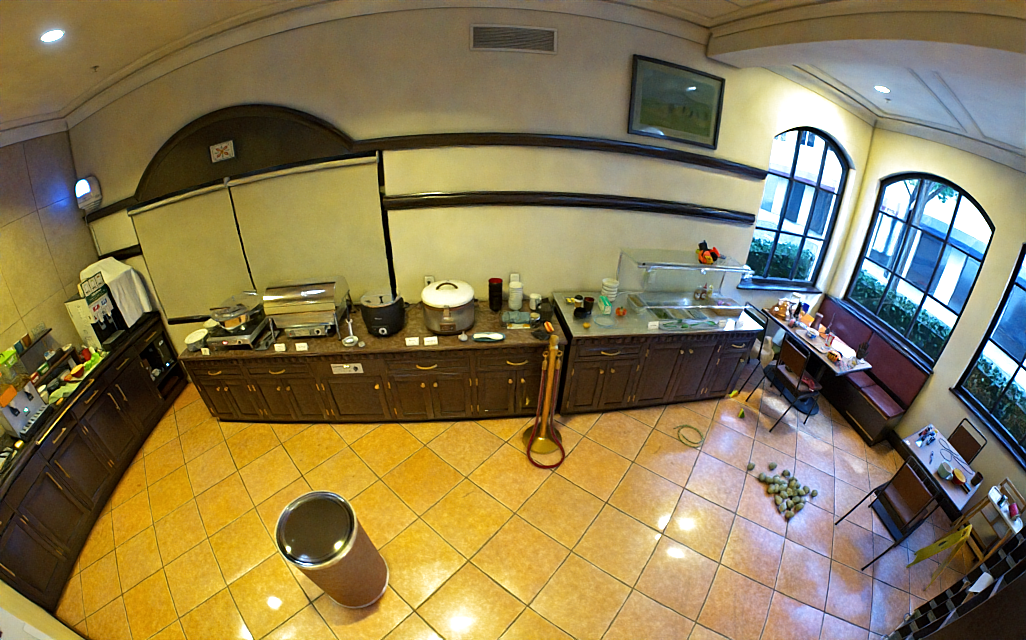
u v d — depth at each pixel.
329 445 2.557
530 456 2.549
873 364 2.609
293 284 2.266
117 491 1.737
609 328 2.492
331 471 2.350
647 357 2.634
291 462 2.371
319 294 2.252
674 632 1.437
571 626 1.531
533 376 2.640
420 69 1.900
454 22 1.736
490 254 2.734
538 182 2.451
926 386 1.960
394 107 2.027
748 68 1.948
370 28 1.675
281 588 1.551
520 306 2.770
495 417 2.905
